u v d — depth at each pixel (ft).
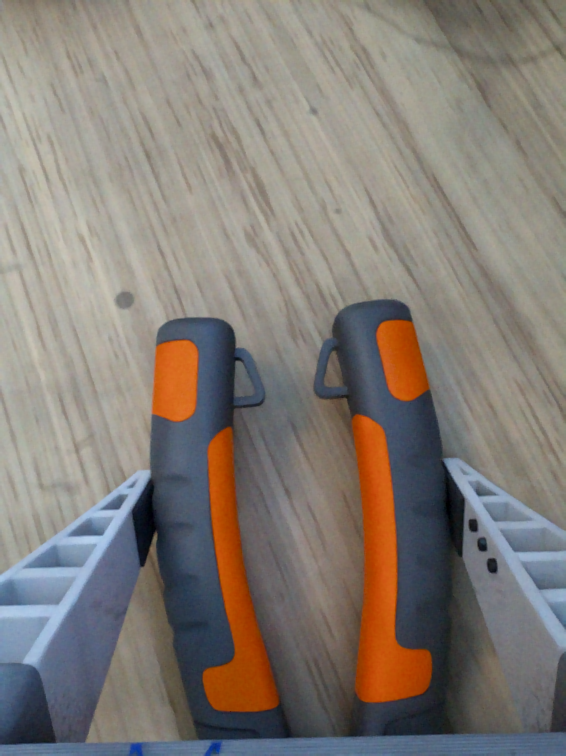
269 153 0.646
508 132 0.639
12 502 0.552
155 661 0.508
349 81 0.667
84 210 0.637
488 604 0.391
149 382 0.579
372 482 0.462
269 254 0.611
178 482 0.463
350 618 0.510
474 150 0.634
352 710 0.460
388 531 0.449
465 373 0.566
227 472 0.470
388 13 0.692
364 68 0.671
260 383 0.501
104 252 0.621
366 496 0.469
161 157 0.651
